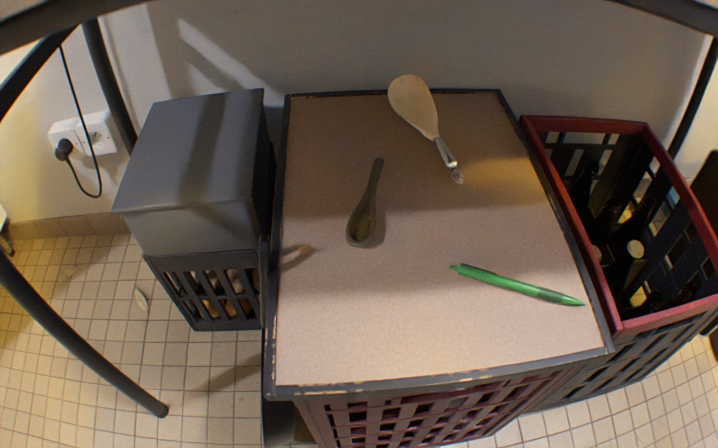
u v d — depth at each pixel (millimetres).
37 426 624
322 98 601
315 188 484
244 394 734
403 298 394
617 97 797
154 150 589
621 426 660
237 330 813
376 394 341
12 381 680
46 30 152
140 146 597
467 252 427
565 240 436
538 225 450
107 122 701
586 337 361
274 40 663
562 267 414
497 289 399
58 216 919
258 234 597
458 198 475
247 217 561
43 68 602
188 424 688
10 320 784
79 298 848
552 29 673
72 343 437
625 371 607
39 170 792
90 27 493
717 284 489
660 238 666
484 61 727
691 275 566
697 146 923
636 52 702
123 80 672
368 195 461
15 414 629
